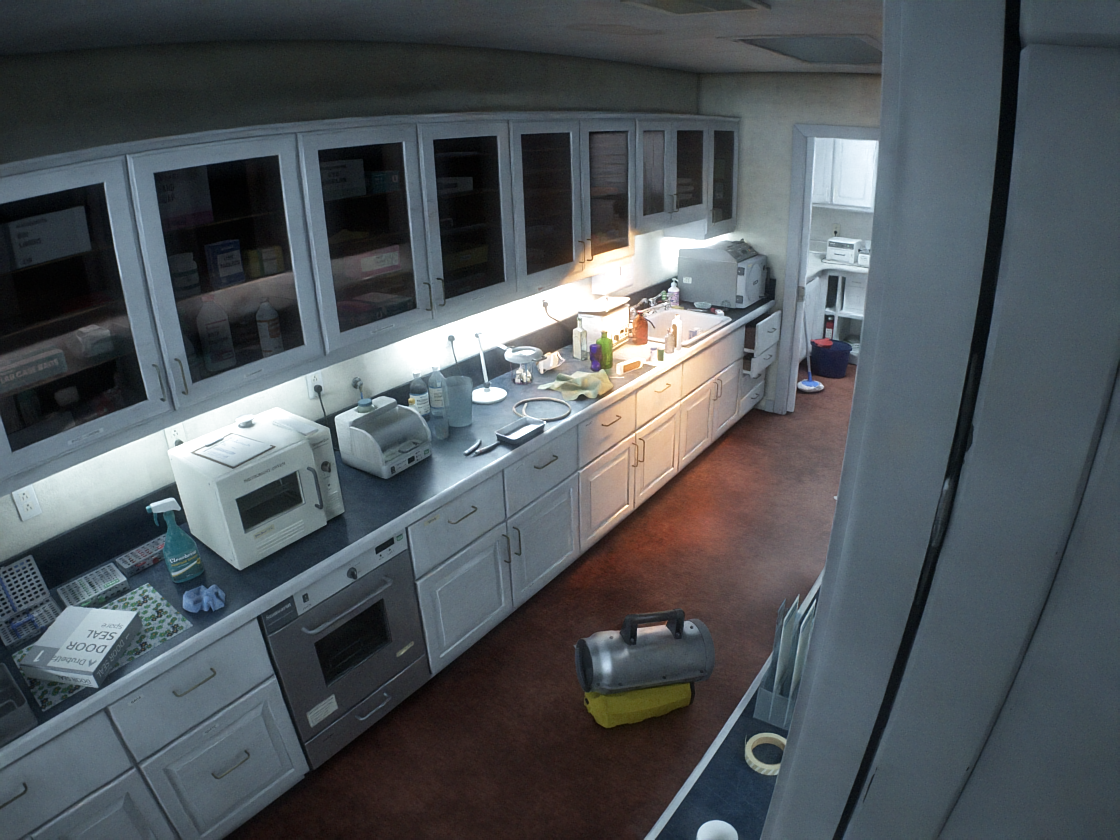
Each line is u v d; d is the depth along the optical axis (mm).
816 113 4149
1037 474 87
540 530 3001
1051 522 87
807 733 132
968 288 87
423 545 2407
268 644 1951
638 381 3390
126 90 1759
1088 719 91
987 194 81
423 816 2130
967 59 76
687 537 3641
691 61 3700
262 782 1999
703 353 4003
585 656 2521
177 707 1702
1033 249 78
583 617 3080
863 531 110
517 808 2160
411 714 2562
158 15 1424
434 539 2448
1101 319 75
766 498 3974
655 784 2229
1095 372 77
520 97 3170
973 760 107
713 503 3950
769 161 4464
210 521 1995
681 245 4846
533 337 3661
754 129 4440
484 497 2629
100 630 1644
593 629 3002
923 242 89
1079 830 97
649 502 3992
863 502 109
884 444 103
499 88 3043
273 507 2289
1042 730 97
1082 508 84
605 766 2314
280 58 2148
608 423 3272
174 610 1816
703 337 4005
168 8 1376
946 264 88
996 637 98
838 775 130
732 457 4472
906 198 88
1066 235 74
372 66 2463
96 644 1591
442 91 2778
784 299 4747
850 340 6157
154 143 1610
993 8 72
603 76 3657
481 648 2910
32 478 1558
